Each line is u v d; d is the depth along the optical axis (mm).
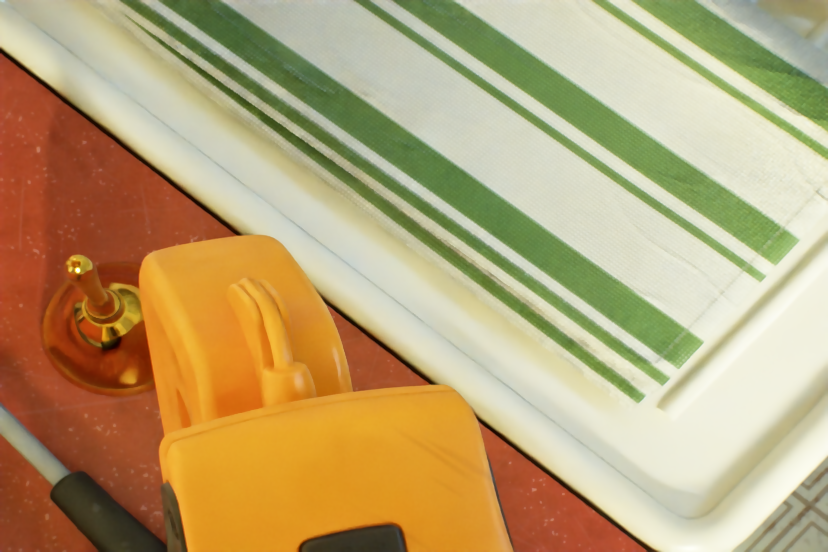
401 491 427
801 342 850
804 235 849
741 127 858
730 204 852
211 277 496
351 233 859
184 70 865
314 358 471
